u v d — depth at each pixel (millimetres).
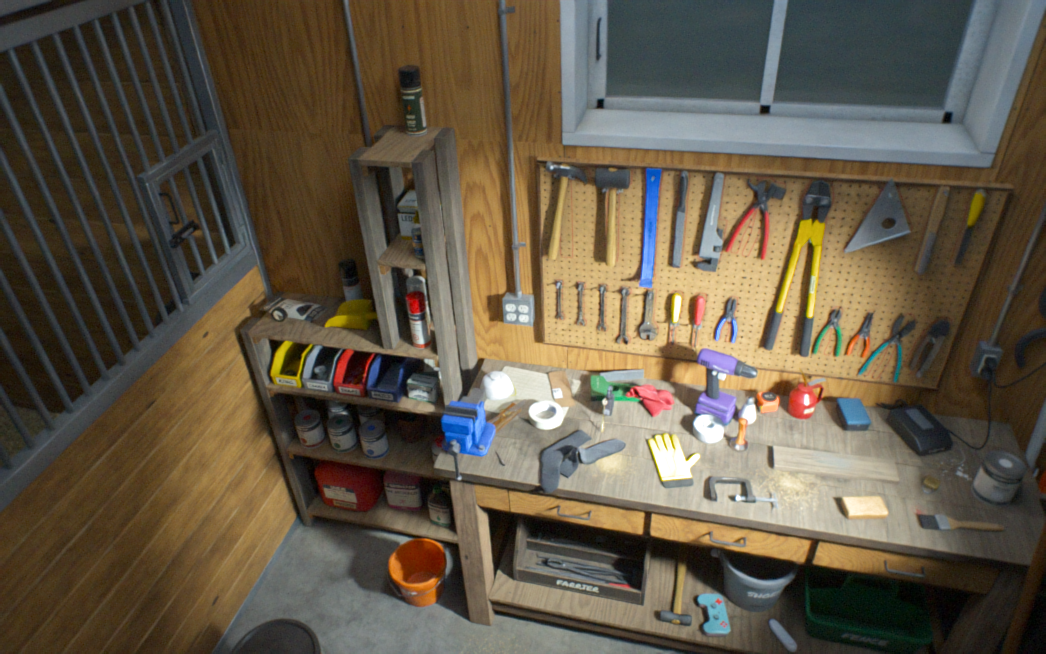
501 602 2788
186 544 2614
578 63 2153
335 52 2277
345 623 2949
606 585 2713
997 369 2297
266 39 2313
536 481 2302
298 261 2816
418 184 2150
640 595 2690
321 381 2777
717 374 2399
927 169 2008
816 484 2222
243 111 2491
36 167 1869
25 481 1923
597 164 2231
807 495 2190
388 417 3187
